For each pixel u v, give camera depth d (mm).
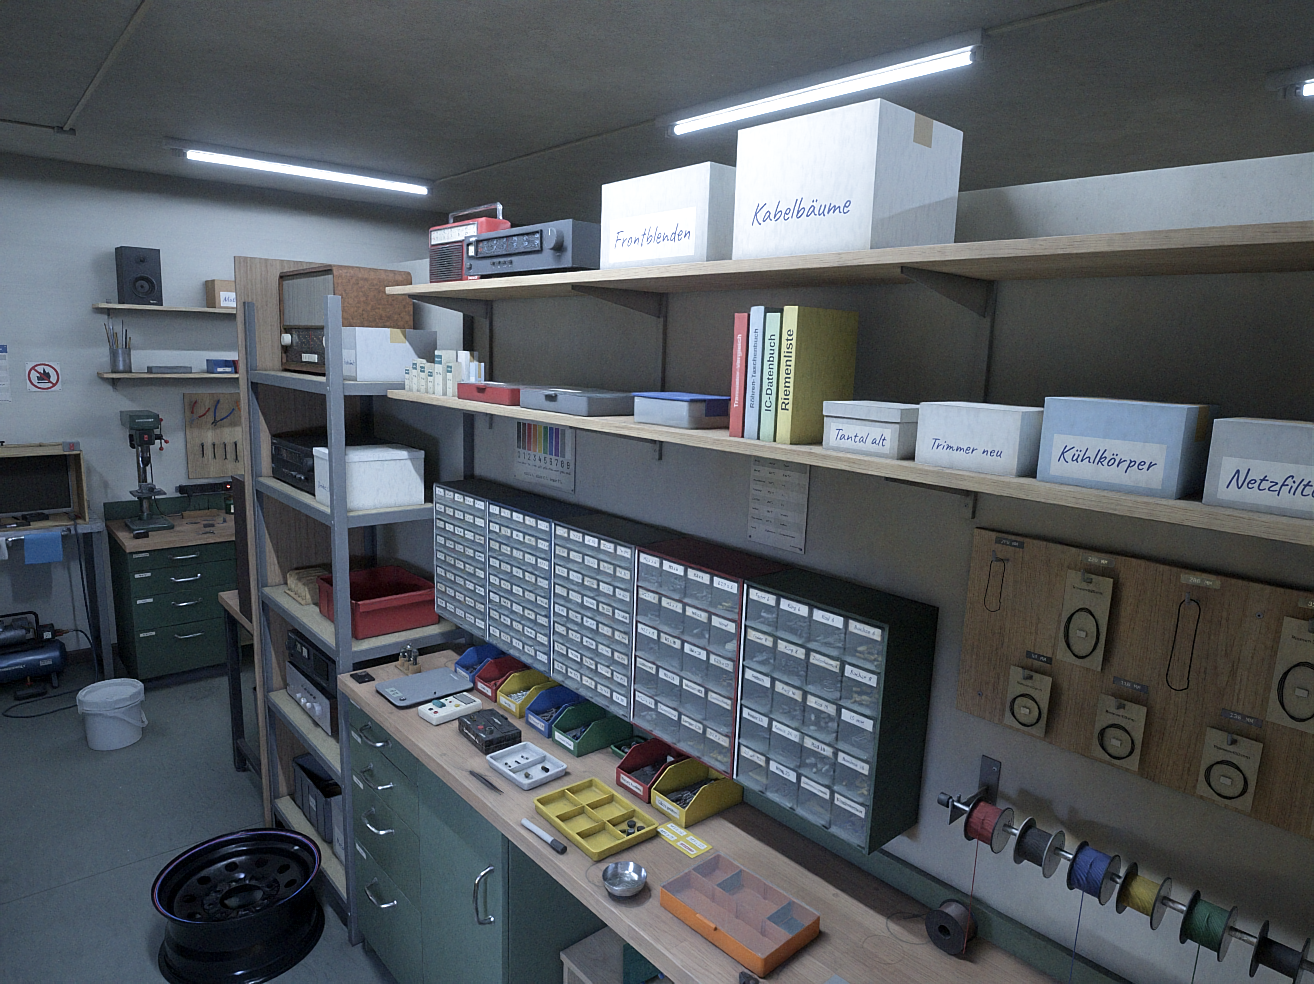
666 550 1692
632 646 1767
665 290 1720
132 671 4280
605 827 1605
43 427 4260
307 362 2626
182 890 2456
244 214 4744
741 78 2596
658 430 1440
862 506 1468
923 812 1427
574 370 2086
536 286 1733
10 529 3858
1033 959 1277
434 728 2013
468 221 2058
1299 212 960
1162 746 1107
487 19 2184
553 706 2106
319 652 2737
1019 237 1215
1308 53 2156
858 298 1436
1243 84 2425
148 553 4090
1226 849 1076
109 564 4558
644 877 1437
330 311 2167
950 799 1247
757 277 1342
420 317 2706
